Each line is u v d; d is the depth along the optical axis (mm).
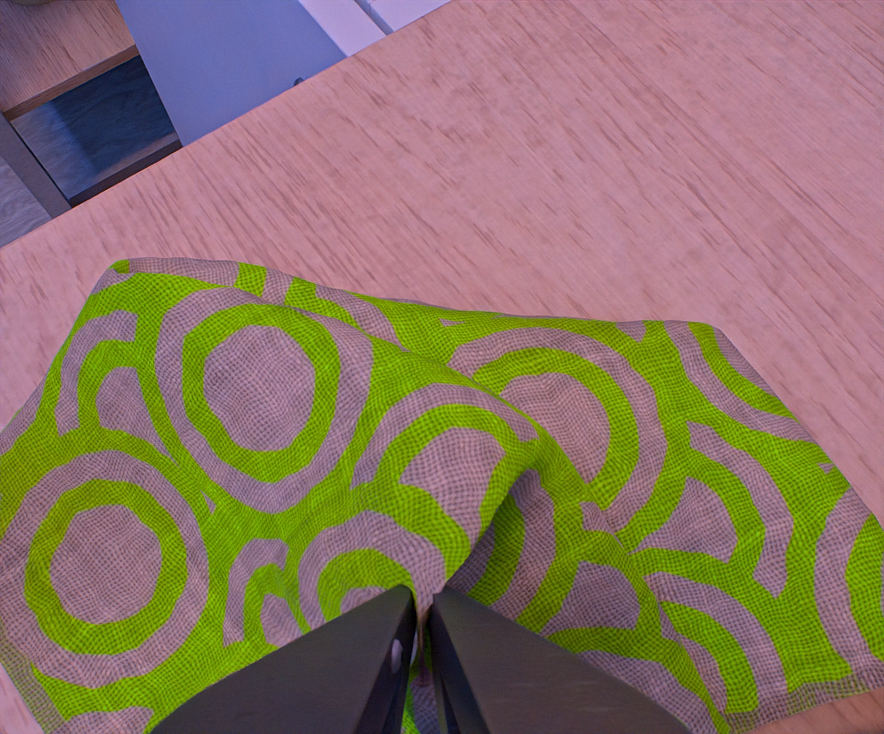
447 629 110
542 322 205
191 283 183
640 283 236
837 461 215
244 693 86
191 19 491
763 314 232
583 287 236
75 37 955
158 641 197
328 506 159
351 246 242
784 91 262
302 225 245
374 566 142
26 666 196
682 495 192
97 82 1208
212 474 190
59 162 1154
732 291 235
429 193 249
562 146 255
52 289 237
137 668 195
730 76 265
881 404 221
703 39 271
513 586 180
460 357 193
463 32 273
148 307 184
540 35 272
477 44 271
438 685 124
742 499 194
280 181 251
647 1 278
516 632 108
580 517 174
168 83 723
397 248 241
